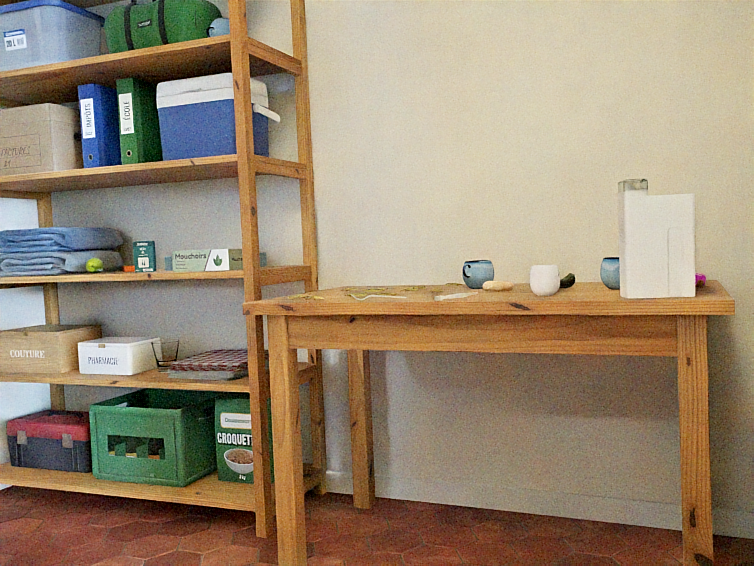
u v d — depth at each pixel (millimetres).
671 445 2214
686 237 1605
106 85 2722
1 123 2663
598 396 2285
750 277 2101
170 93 2420
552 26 2261
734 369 2134
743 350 2121
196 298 2843
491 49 2337
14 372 2729
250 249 2219
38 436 2756
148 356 2623
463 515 2386
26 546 2306
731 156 2099
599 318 1659
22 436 2788
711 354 2154
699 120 2123
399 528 2301
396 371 2541
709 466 1585
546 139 2291
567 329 1688
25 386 3001
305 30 2572
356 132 2536
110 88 2633
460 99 2387
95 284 3031
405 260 2499
